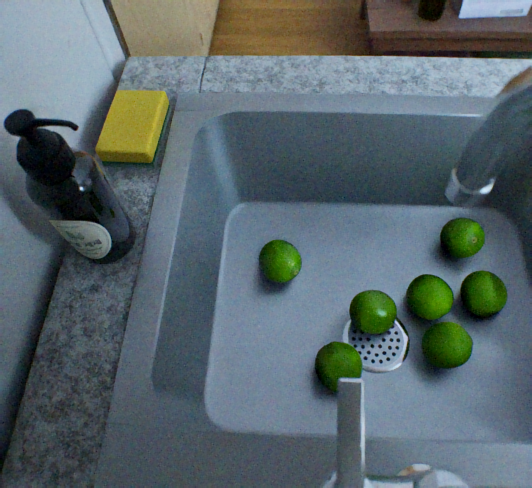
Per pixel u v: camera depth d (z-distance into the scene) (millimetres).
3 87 378
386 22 1422
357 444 280
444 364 519
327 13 1975
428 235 646
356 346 571
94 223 382
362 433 283
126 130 488
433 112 520
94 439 366
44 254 451
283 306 603
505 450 347
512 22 1404
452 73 554
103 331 410
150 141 482
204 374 553
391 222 658
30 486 349
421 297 550
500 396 536
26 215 419
